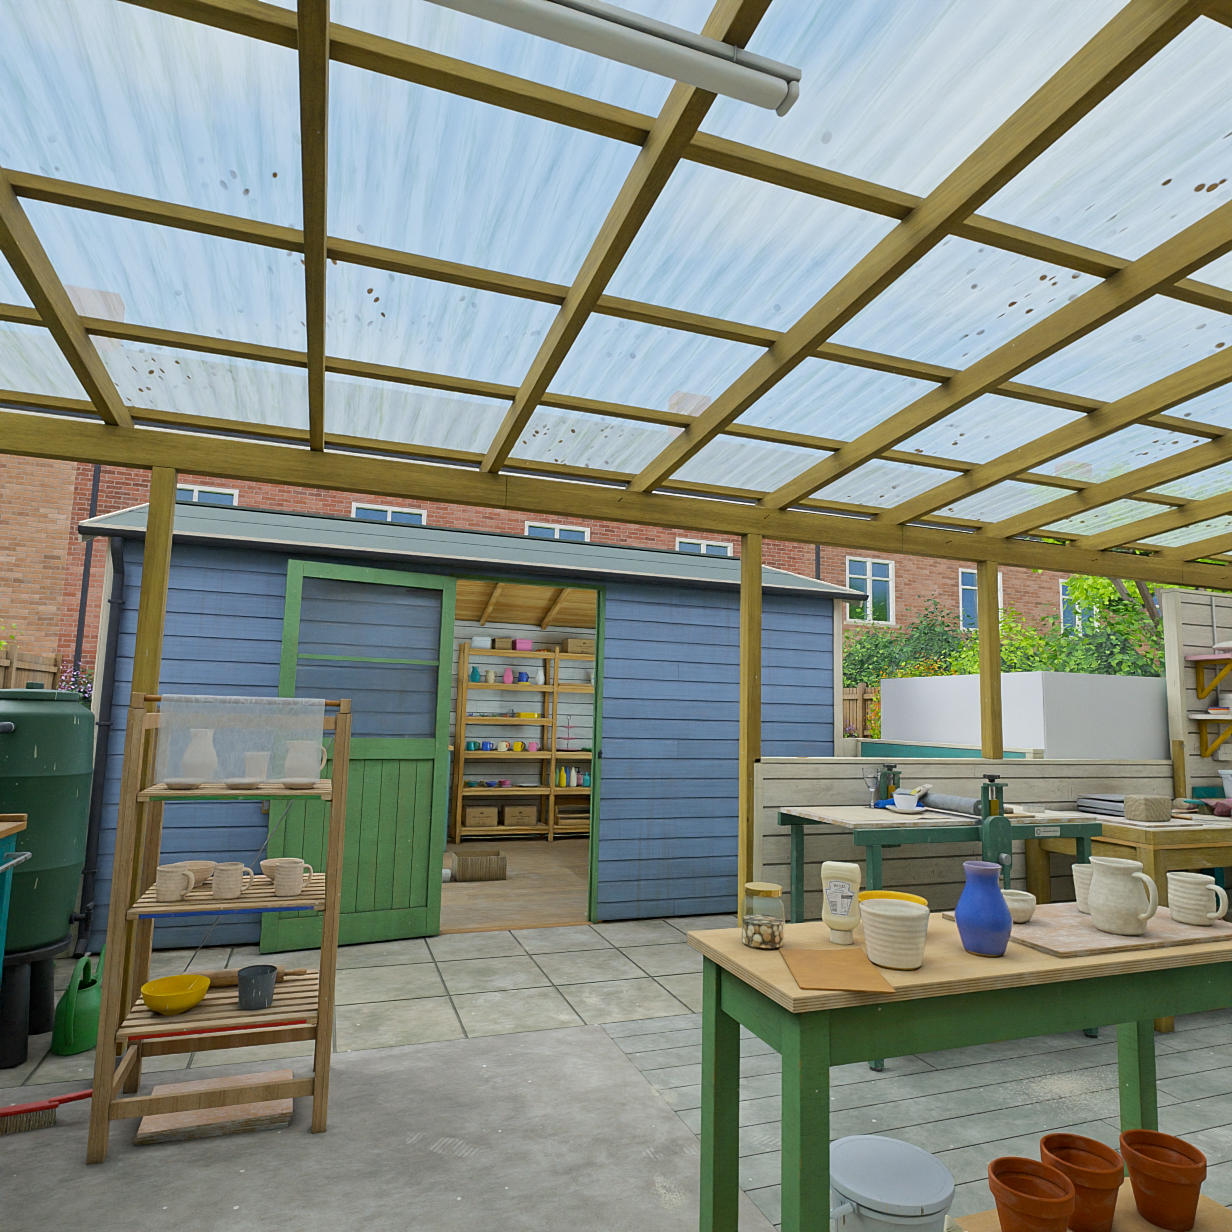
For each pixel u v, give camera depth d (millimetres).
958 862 3716
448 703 4419
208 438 2806
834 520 3674
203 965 3705
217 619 4115
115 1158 2117
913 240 1823
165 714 2592
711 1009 1497
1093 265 2036
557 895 5326
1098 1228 1558
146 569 2697
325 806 4085
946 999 1335
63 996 2784
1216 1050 3021
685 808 4894
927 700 4959
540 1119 2387
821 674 5323
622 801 4762
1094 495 3552
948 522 4086
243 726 2696
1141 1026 1836
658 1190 2044
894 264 1883
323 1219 1891
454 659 7753
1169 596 4421
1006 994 1378
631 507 3333
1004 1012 1373
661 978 3702
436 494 3060
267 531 4581
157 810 2576
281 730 4007
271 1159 2135
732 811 5000
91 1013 2782
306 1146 2204
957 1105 2540
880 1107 2515
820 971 1321
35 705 2778
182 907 2231
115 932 2158
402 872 4234
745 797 3386
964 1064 2847
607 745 4764
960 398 2557
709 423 2783
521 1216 1924
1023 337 2332
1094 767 4065
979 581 3996
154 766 2586
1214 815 3898
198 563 4111
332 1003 2322
